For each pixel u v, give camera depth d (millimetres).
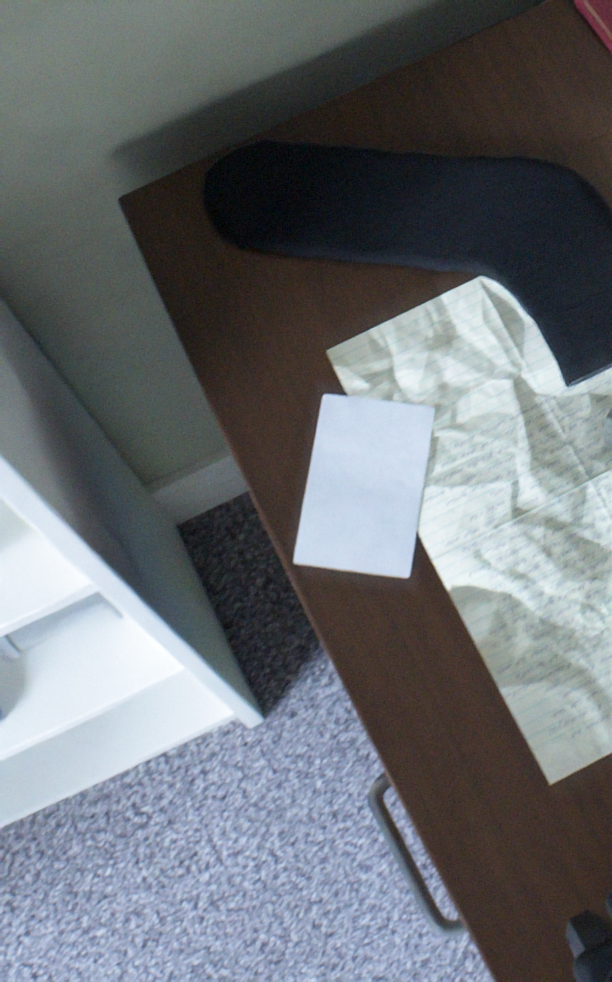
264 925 1553
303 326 1068
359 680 961
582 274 1075
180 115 1168
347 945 1544
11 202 1148
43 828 1594
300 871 1579
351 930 1552
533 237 1088
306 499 1013
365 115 1140
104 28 1048
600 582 989
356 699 956
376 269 1087
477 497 1014
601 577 990
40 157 1123
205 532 1747
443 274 1085
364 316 1071
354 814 1607
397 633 975
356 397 1045
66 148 1130
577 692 957
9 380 1056
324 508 1011
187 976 1526
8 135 1085
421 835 918
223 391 1047
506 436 1033
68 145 1129
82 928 1546
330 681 1672
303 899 1566
